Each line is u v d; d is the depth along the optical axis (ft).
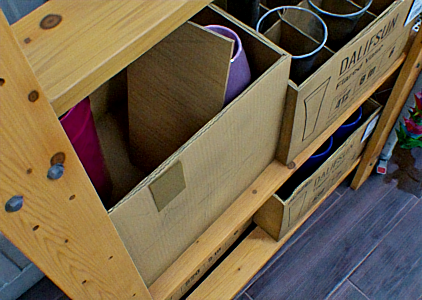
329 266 4.527
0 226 1.051
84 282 1.532
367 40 2.549
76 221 1.272
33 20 1.172
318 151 4.106
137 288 1.915
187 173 2.053
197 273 3.773
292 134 2.621
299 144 2.819
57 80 1.077
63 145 1.046
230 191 2.630
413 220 4.727
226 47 1.879
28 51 1.122
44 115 0.948
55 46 1.128
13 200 1.024
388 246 4.604
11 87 0.845
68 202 1.191
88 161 2.334
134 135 2.715
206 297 3.866
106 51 1.115
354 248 4.605
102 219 1.370
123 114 3.105
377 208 4.802
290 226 4.040
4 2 2.531
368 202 4.837
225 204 2.705
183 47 2.039
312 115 2.658
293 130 2.593
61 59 1.107
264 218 3.934
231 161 2.355
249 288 4.448
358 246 4.614
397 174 4.979
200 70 2.051
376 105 3.890
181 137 2.418
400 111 4.027
